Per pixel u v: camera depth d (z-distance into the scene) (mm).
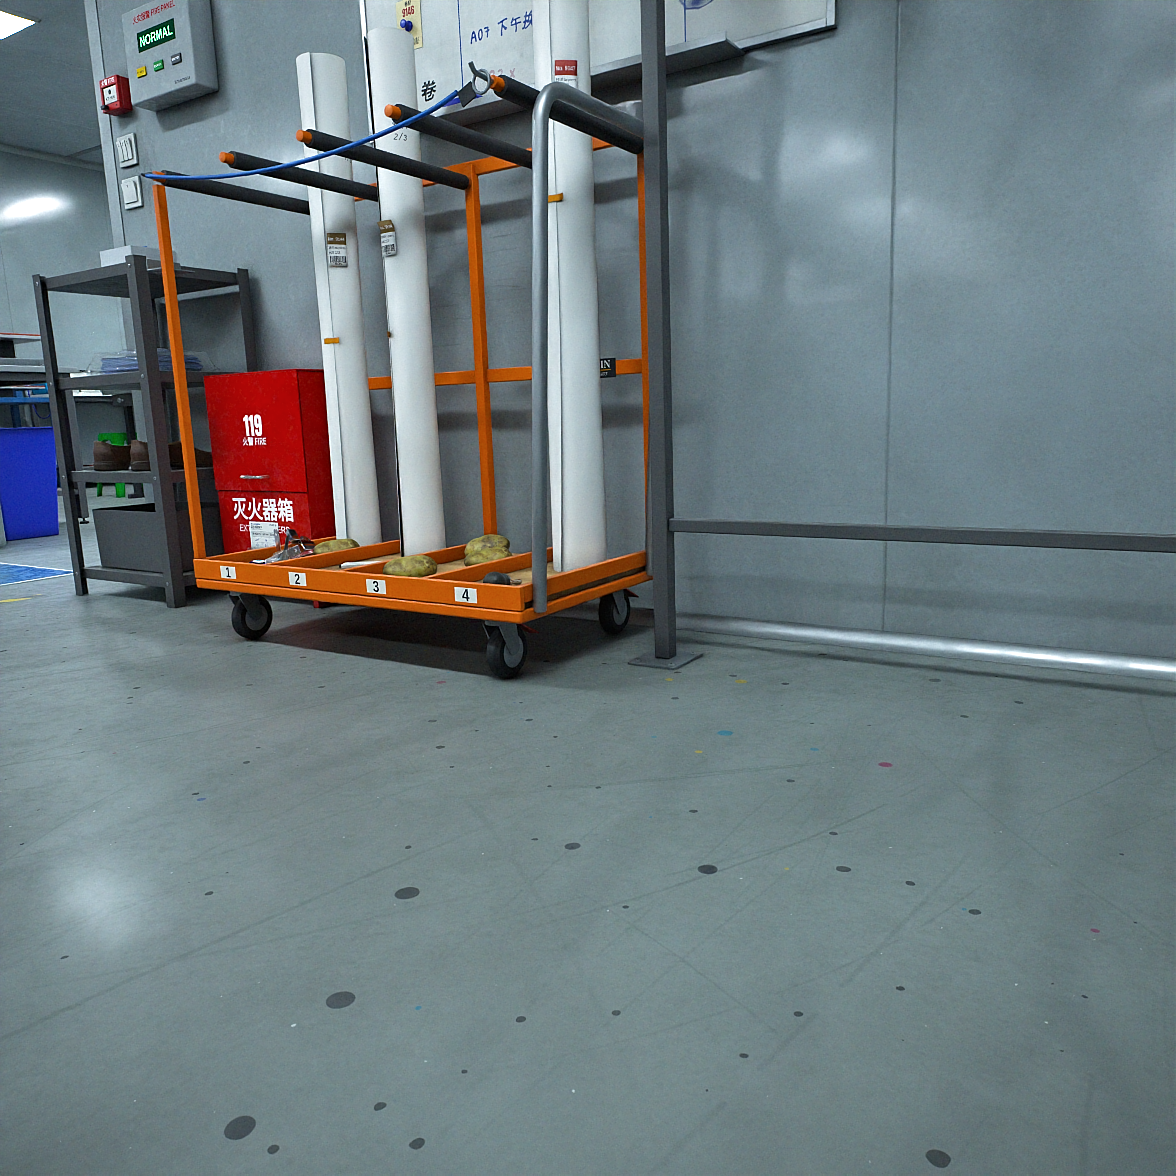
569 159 1760
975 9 1569
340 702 1597
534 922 881
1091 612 1632
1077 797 1115
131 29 2610
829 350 1798
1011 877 934
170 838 1089
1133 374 1538
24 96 6722
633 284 1997
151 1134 632
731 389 1919
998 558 1699
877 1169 582
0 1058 715
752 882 941
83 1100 667
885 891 915
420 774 1259
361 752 1351
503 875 973
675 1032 718
